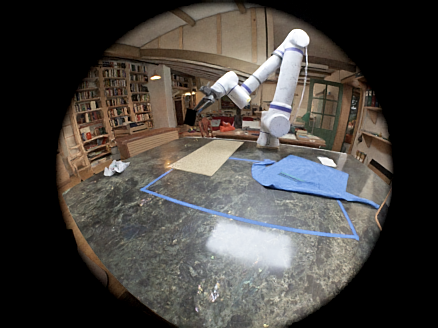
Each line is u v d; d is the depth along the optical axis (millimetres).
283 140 1506
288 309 150
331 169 657
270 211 397
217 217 381
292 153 915
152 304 157
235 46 1309
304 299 160
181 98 7880
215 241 306
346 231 283
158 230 329
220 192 498
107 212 369
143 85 3794
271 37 1109
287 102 719
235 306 169
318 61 1845
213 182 565
